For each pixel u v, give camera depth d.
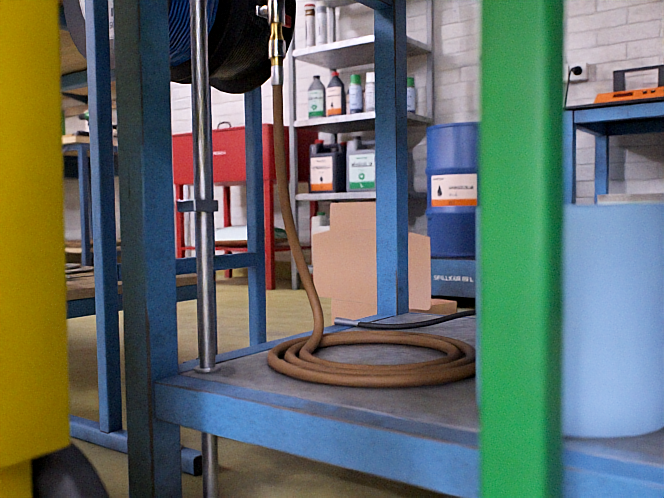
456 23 3.311
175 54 1.176
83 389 1.511
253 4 1.225
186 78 1.226
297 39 3.896
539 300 0.357
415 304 1.998
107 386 1.109
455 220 2.878
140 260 0.813
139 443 0.835
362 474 0.995
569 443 0.578
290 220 0.992
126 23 0.804
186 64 1.217
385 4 1.273
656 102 2.258
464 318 1.268
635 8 2.833
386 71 1.305
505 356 0.369
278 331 2.227
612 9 2.887
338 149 3.549
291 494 0.927
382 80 1.312
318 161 3.406
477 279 0.678
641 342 0.589
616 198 2.465
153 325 0.820
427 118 3.313
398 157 1.312
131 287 0.826
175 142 3.797
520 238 0.361
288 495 0.924
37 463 0.568
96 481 0.567
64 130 5.111
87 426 1.151
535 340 0.359
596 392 0.587
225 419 0.750
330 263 2.274
